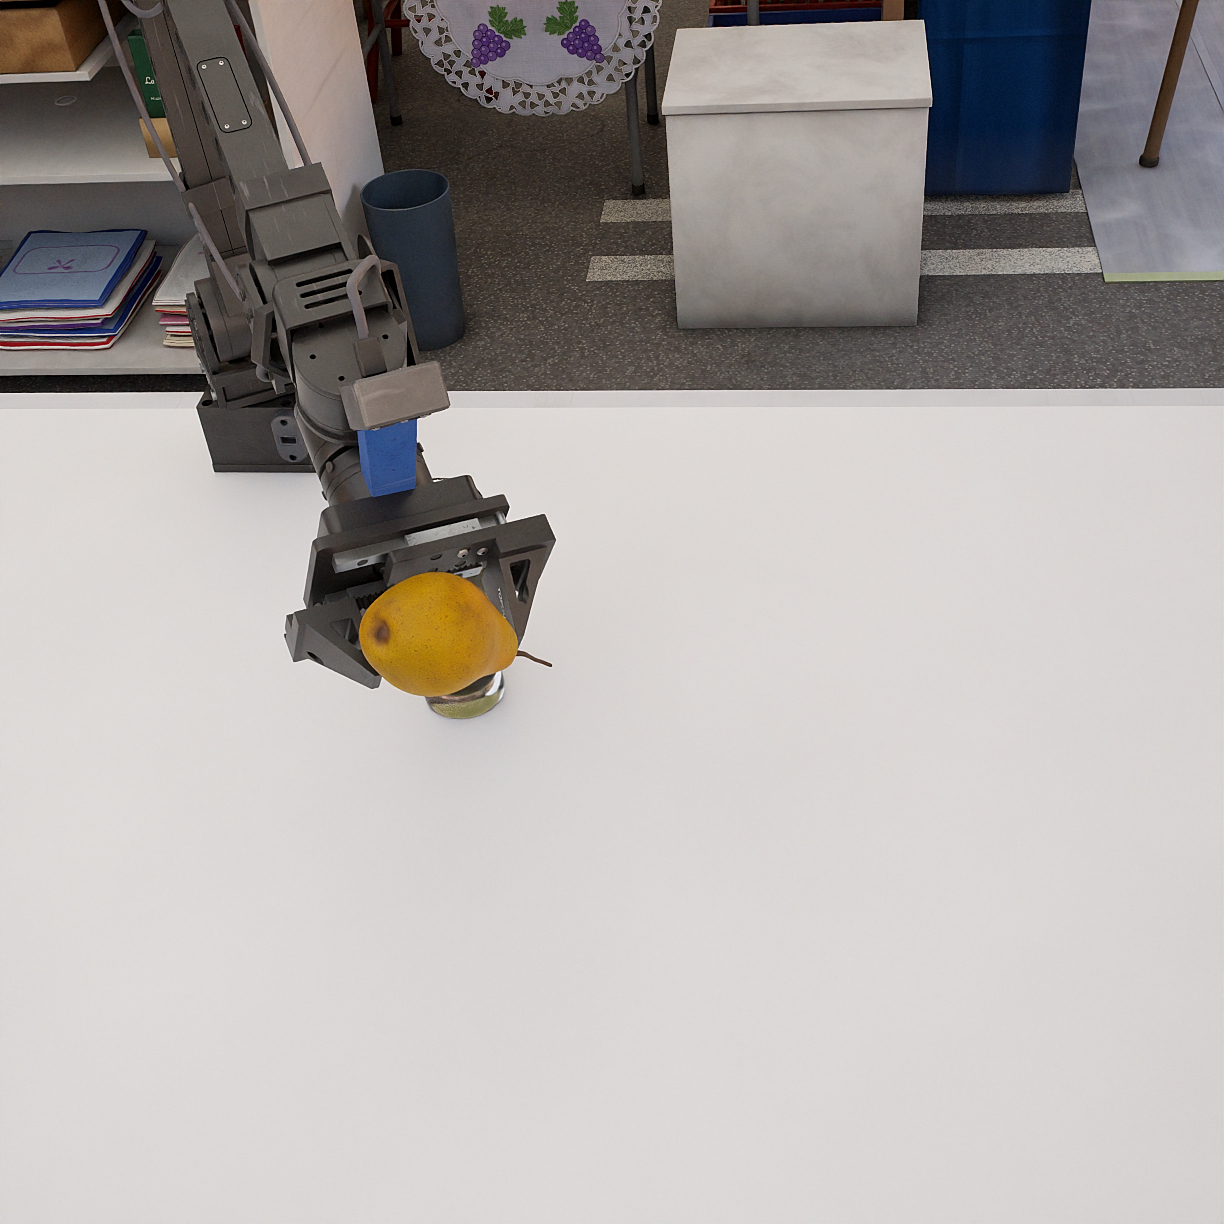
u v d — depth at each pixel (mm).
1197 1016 897
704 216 2856
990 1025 903
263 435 1354
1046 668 1119
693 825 1034
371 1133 881
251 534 1312
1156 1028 893
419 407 737
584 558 1253
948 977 930
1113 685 1101
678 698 1125
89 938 1002
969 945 946
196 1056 929
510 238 3347
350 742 1117
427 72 4070
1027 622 1157
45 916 1018
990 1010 910
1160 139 3319
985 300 3008
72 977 979
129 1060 930
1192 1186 821
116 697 1172
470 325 3086
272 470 1375
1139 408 1349
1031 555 1214
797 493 1296
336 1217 845
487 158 3653
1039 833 1006
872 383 2823
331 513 806
